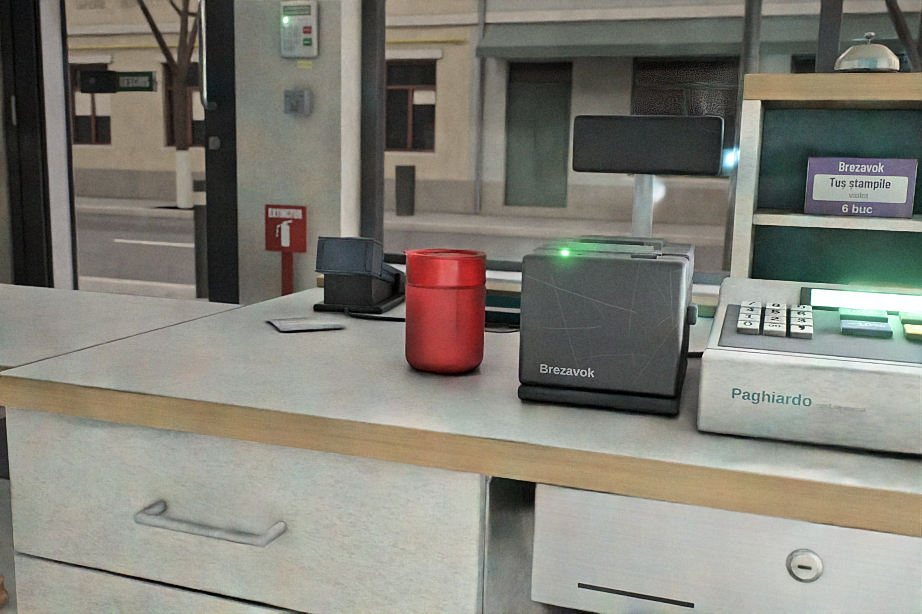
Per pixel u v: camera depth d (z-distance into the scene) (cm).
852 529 64.3
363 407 79.1
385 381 88.3
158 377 87.9
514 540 85.1
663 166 115.9
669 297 76.5
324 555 79.6
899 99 100.4
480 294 91.6
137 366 92.1
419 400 81.8
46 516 89.8
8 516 242.0
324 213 289.0
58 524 89.5
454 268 89.2
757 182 117.9
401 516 76.4
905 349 73.7
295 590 81.2
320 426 76.4
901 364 70.6
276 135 290.6
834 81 102.2
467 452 72.2
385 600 78.2
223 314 122.2
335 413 77.1
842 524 63.4
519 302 131.1
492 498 77.0
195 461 82.8
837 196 110.0
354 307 125.3
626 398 79.0
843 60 113.9
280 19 281.8
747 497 65.4
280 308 127.9
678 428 75.1
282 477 79.9
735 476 65.4
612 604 71.2
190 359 95.7
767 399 71.4
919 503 61.6
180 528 79.8
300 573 80.7
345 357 98.3
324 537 79.3
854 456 68.9
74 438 87.2
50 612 91.5
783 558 66.2
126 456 85.4
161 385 84.9
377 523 77.3
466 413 78.0
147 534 85.9
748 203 107.2
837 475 64.7
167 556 85.5
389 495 76.5
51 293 136.3
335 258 123.2
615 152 117.6
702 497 66.5
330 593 80.0
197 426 80.7
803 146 120.9
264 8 285.5
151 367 91.8
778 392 71.0
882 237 119.3
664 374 77.6
